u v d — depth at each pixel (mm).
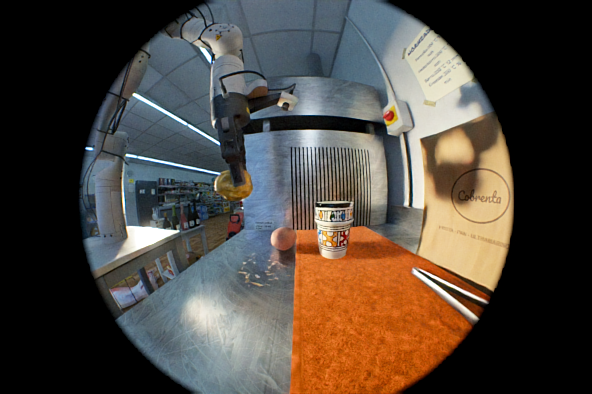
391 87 309
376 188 441
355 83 404
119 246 89
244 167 237
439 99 139
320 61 736
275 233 267
